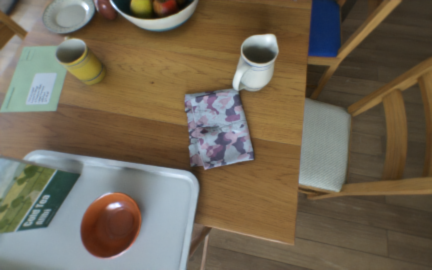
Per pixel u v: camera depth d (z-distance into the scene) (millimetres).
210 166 470
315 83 1412
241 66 449
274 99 545
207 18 646
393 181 555
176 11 581
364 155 1239
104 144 518
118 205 443
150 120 536
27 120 548
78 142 522
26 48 628
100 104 557
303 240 1100
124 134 526
